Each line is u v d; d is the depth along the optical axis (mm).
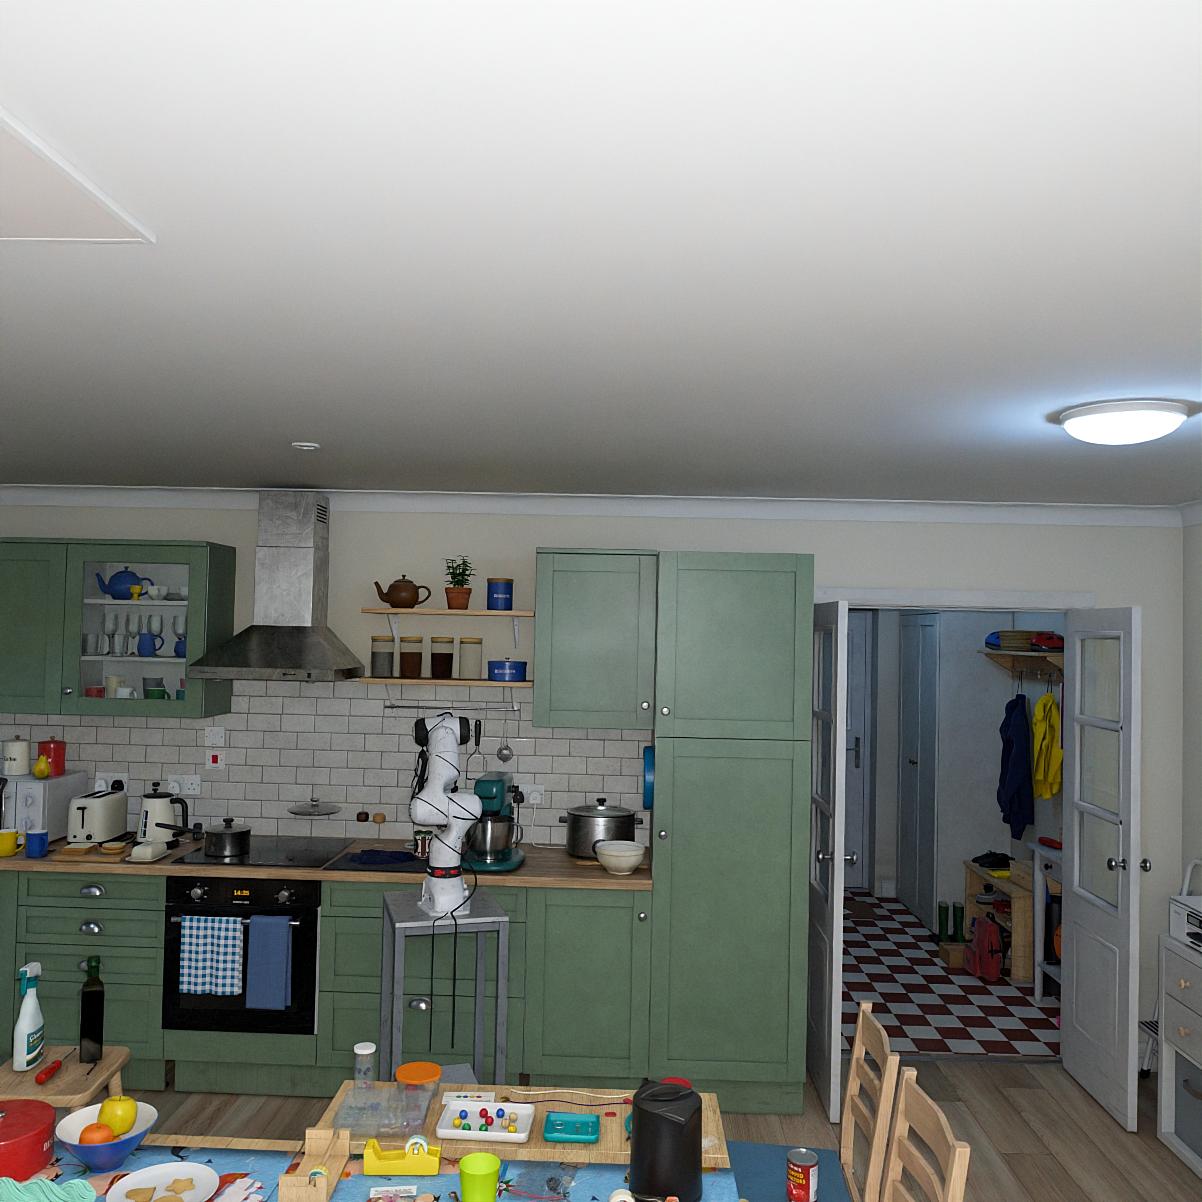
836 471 3725
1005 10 972
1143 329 1953
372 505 4584
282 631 4305
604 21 1006
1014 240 1534
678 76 1103
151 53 1078
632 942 3923
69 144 1289
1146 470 3545
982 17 984
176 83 1138
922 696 6783
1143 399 2514
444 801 3591
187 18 1014
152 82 1137
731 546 4546
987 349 2115
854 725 7557
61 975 3978
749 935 3919
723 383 2456
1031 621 6173
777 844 3928
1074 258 1600
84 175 1375
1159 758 4462
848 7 974
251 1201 1937
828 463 3557
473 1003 3931
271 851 4209
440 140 1261
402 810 4539
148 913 3977
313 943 3927
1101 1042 4070
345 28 1027
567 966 3933
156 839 4200
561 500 4543
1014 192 1369
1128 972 3870
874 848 7366
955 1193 1981
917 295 1792
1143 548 4496
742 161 1299
